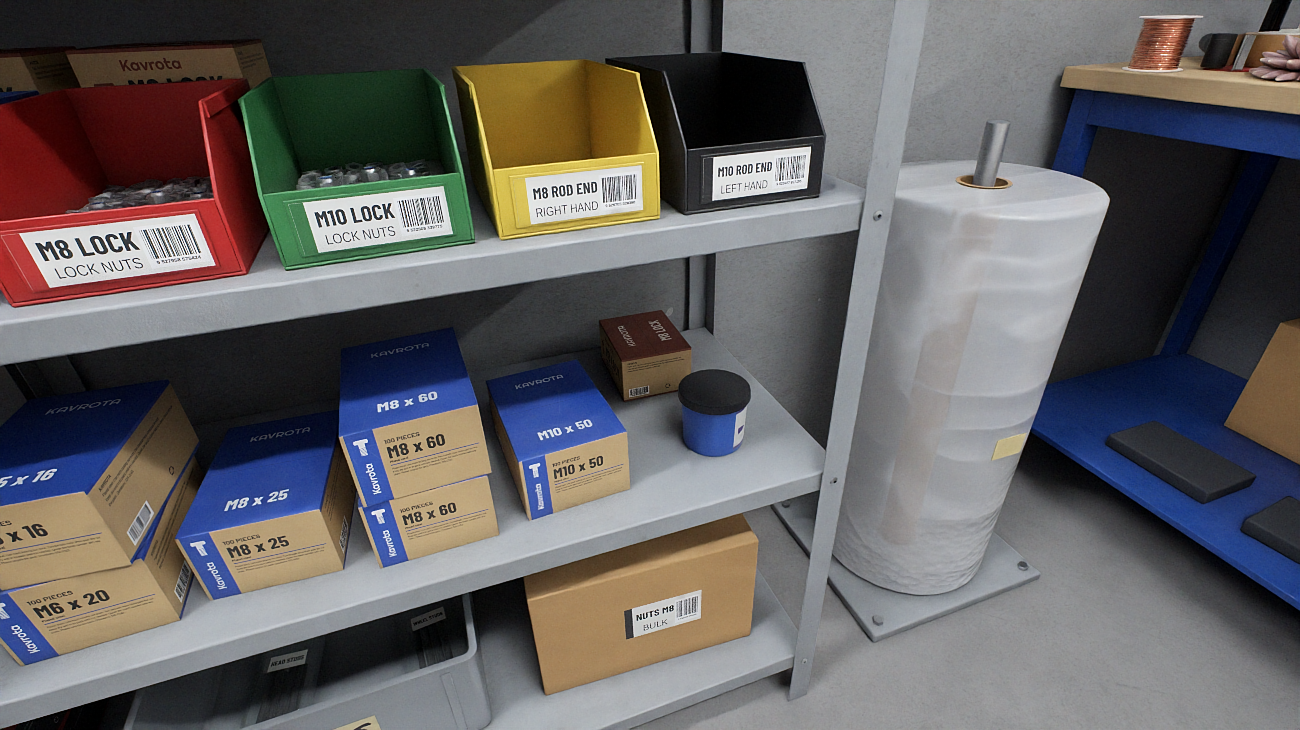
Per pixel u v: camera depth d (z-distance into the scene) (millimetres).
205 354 888
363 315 939
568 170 521
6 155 459
